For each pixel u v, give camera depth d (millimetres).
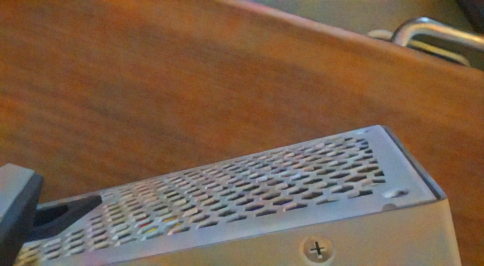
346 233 66
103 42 133
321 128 127
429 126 122
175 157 136
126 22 131
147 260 72
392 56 120
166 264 72
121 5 130
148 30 130
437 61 119
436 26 251
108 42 133
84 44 135
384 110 123
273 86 127
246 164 118
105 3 131
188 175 127
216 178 112
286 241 68
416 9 929
